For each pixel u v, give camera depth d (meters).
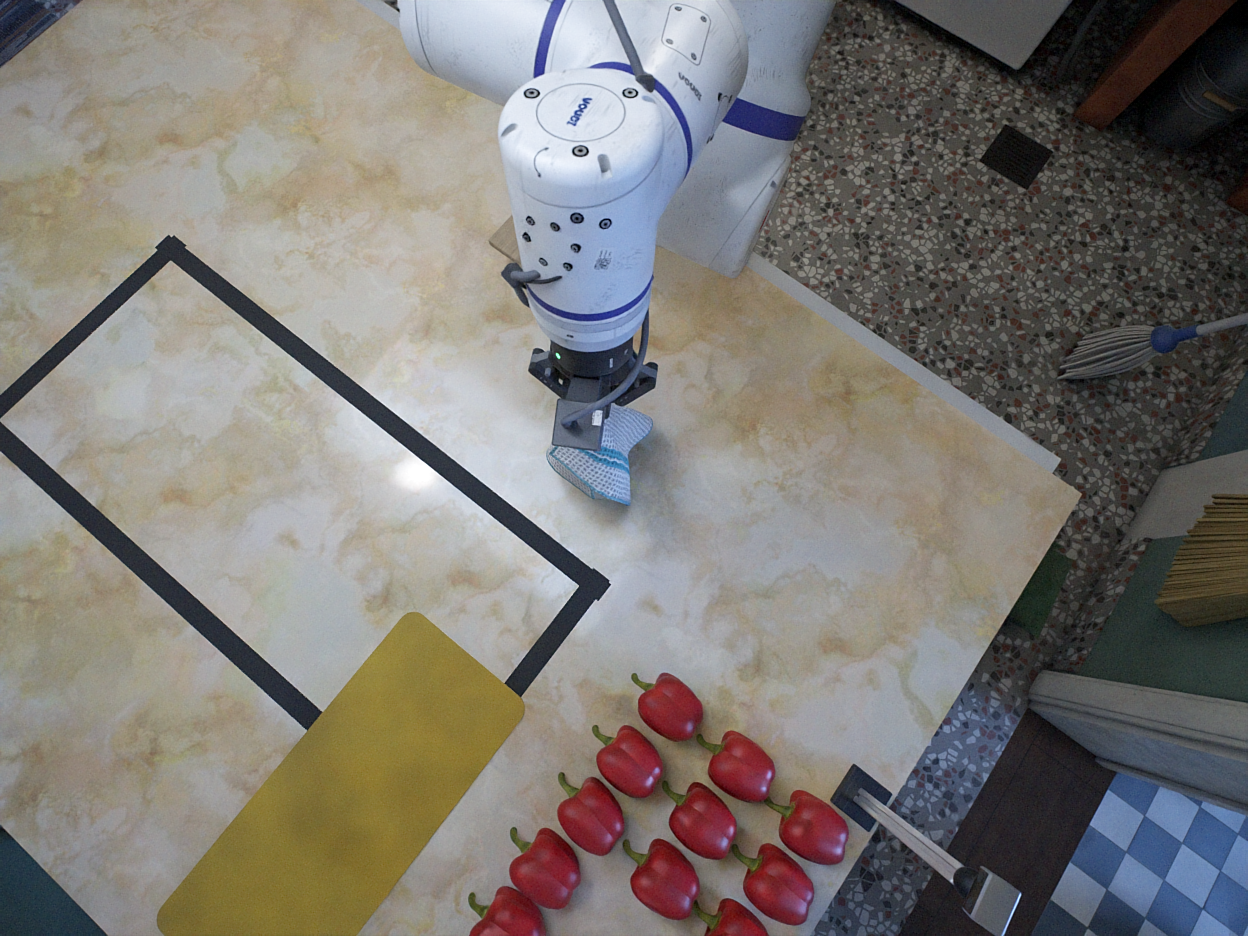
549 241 0.377
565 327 0.451
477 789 0.813
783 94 0.634
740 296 0.973
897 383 0.942
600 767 0.759
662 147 0.353
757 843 0.800
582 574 0.876
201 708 0.834
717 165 0.675
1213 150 1.863
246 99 1.051
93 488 0.900
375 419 0.925
